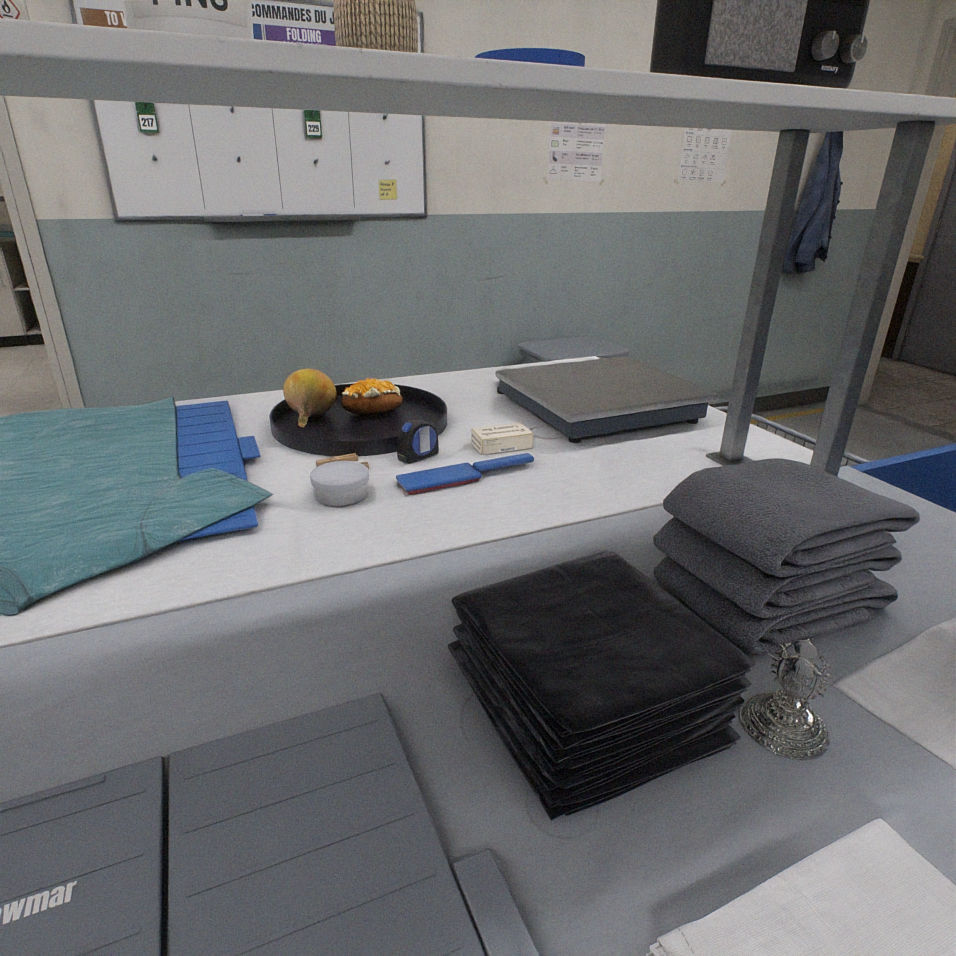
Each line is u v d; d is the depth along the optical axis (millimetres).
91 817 481
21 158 2181
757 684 634
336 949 401
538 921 430
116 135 2246
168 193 2373
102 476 1009
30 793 515
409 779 514
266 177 2478
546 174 2931
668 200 3235
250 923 414
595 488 1029
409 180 2691
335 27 575
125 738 565
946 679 642
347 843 464
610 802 512
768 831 491
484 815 501
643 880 456
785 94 625
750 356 1039
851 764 548
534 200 2957
